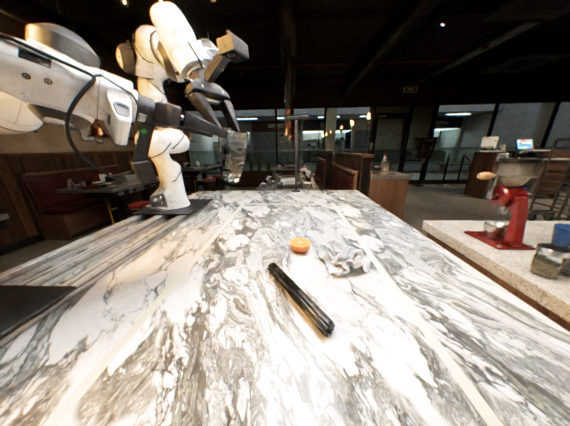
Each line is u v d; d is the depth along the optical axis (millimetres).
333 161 5562
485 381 293
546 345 344
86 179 3413
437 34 3278
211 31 2943
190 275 548
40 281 496
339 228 849
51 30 352
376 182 2423
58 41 358
